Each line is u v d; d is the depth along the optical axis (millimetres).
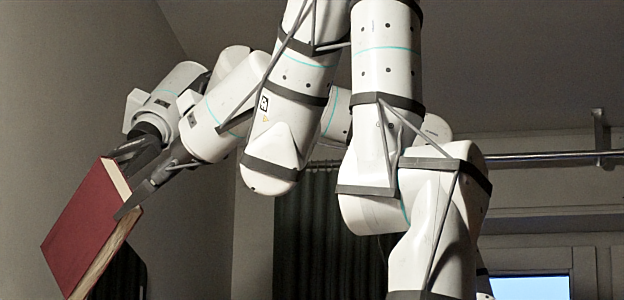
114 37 4285
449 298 2327
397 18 2510
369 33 2508
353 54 2530
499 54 5001
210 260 5252
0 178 3413
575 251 5500
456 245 2365
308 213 5318
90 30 4079
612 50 4959
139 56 4518
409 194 2406
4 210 3428
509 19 4784
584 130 5499
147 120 3250
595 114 5375
